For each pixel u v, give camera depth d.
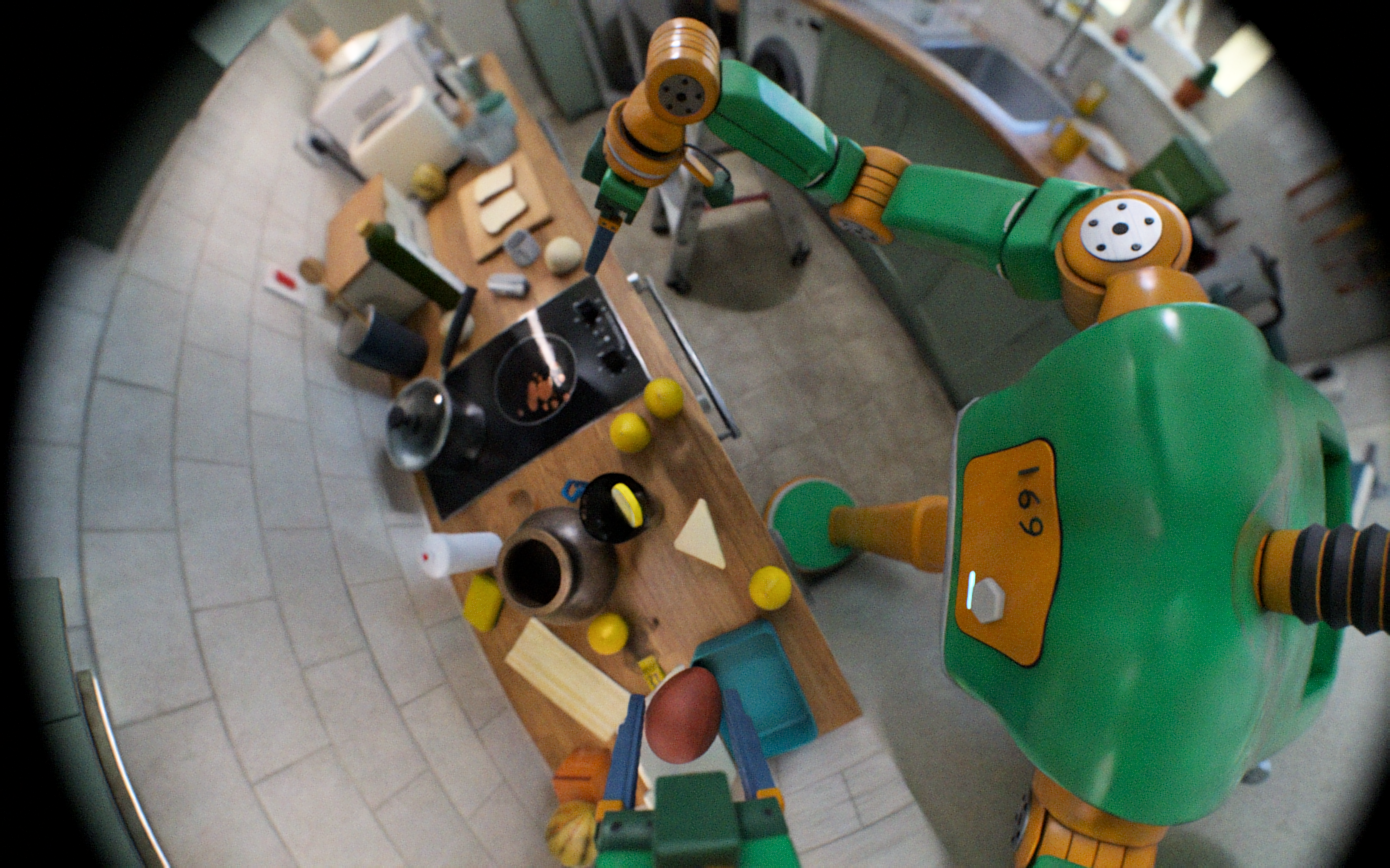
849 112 0.837
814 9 0.577
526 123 0.575
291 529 0.301
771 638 0.498
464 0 0.692
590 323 0.531
